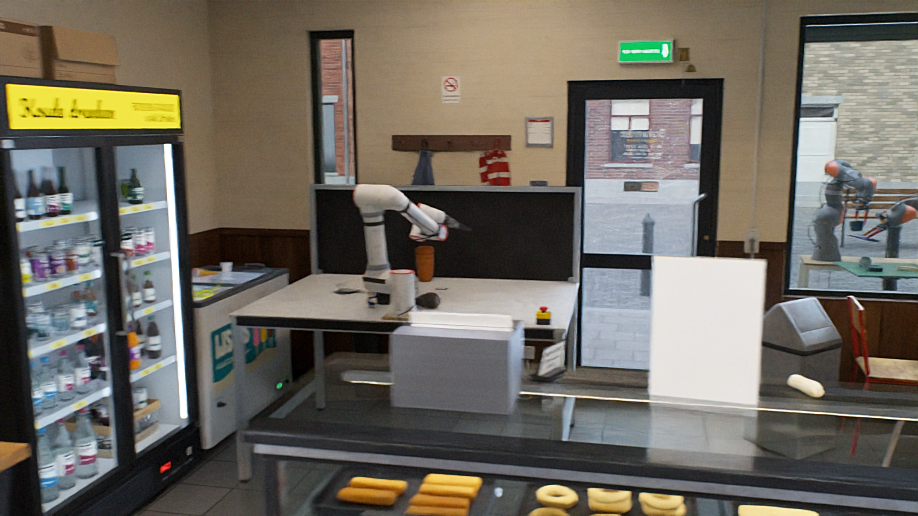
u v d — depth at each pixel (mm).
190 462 4267
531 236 4862
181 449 4178
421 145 5329
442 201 4930
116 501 3672
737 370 1175
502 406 1160
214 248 5701
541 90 5128
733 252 5034
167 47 5076
